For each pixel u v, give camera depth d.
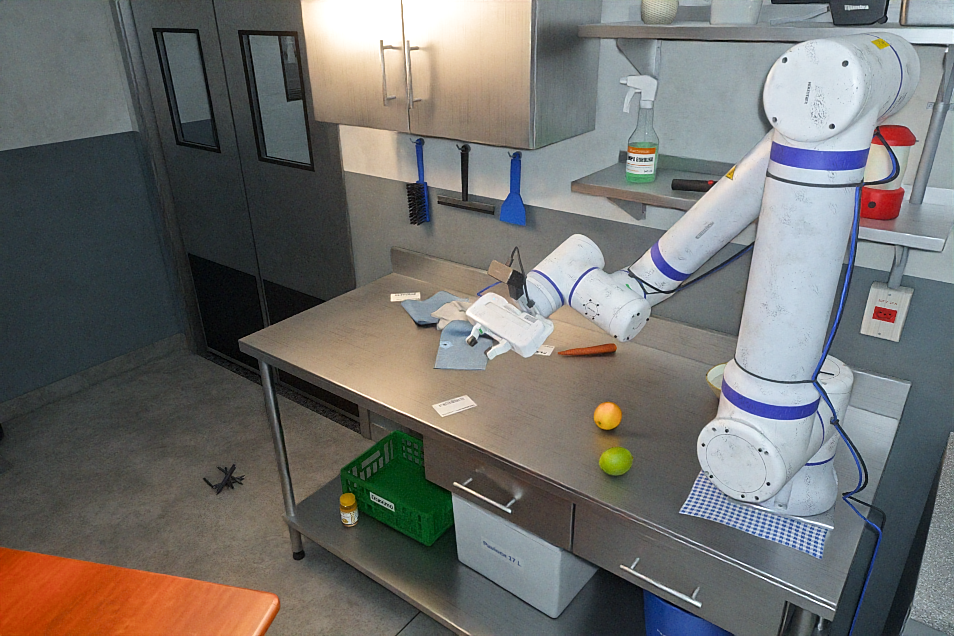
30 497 2.788
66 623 1.299
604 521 1.415
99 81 3.260
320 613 2.239
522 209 2.103
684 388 1.780
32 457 3.033
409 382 1.827
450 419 1.664
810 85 0.902
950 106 1.389
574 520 1.487
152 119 3.348
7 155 3.034
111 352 3.638
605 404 1.597
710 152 1.719
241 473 2.908
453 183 2.274
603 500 1.389
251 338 2.079
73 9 3.099
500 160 2.123
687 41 1.658
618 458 1.428
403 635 2.157
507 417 1.668
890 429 1.601
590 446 1.556
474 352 1.971
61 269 3.333
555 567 1.867
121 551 2.506
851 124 0.902
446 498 2.233
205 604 1.335
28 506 2.738
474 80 1.677
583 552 1.488
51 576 1.406
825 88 0.890
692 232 1.295
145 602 1.341
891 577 1.830
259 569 2.416
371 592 2.315
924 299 1.545
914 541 1.669
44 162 3.158
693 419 1.649
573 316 2.117
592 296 1.346
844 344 1.687
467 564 2.146
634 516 1.349
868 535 1.827
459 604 2.018
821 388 1.109
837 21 1.308
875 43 0.926
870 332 1.601
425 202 2.360
